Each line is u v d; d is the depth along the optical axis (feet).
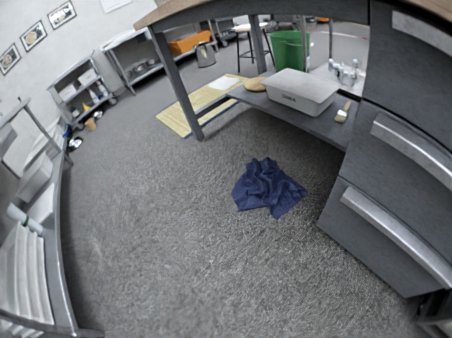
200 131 3.794
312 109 2.474
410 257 0.864
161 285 2.155
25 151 4.807
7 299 0.967
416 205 0.712
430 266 0.583
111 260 2.531
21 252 1.524
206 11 1.192
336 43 6.899
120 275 2.334
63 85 6.003
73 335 1.139
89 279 2.334
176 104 5.328
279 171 2.822
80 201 3.678
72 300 2.061
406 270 0.937
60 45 4.840
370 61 0.583
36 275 1.548
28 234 1.906
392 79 0.539
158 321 1.811
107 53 6.454
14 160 3.845
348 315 1.353
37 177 3.323
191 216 2.783
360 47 6.309
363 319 1.237
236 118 4.118
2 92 3.573
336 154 2.842
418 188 0.664
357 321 1.254
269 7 0.806
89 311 1.929
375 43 0.499
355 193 1.160
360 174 1.059
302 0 0.629
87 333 1.376
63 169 5.036
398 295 1.202
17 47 3.159
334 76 3.456
